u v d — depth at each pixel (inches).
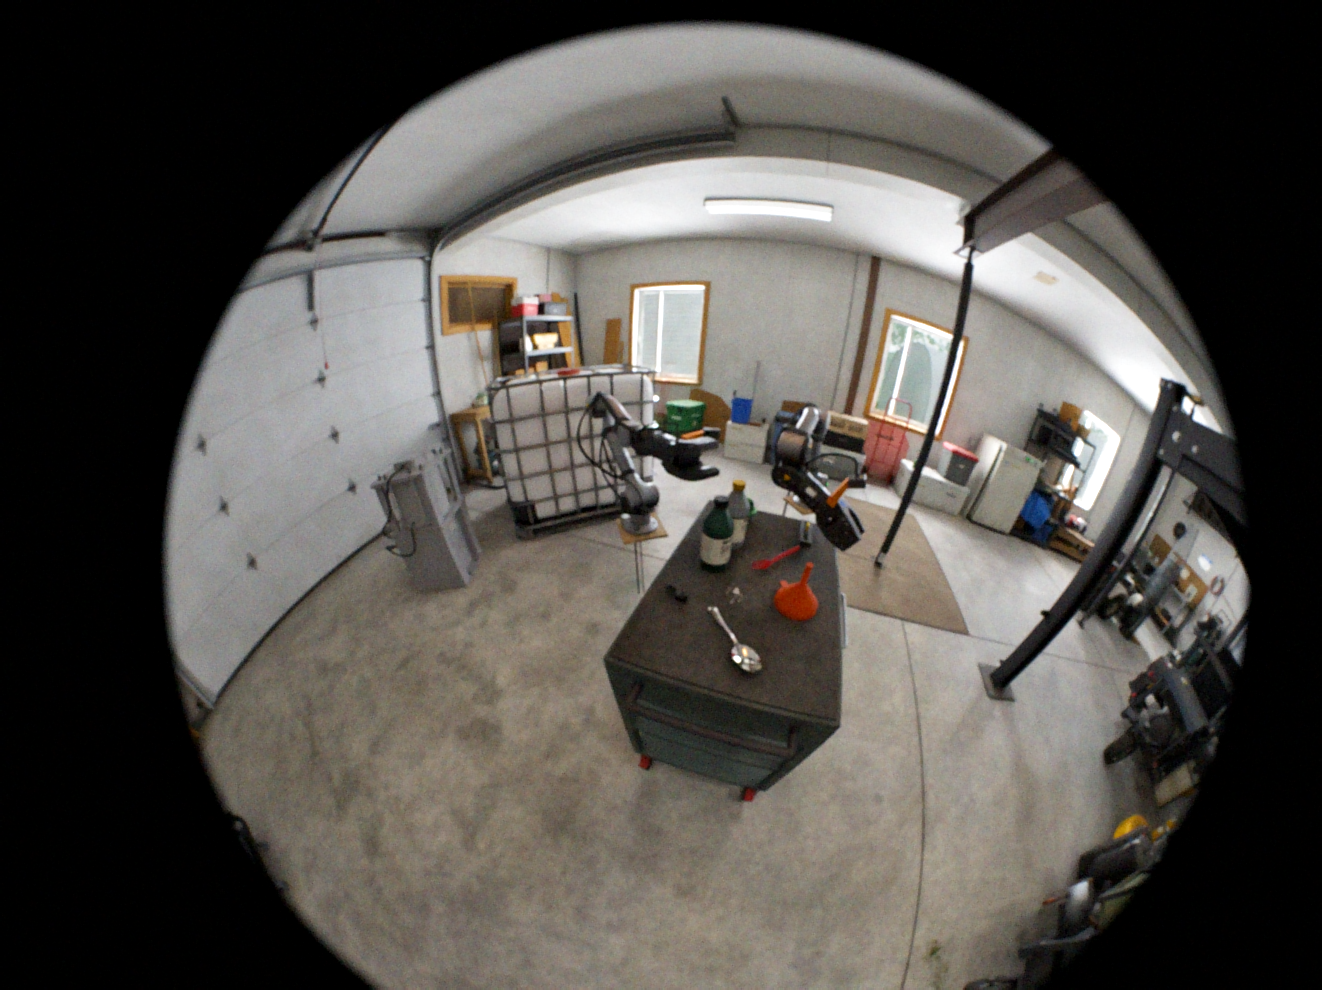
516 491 78.01
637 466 92.92
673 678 23.20
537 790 36.51
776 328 131.00
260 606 32.14
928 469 136.08
